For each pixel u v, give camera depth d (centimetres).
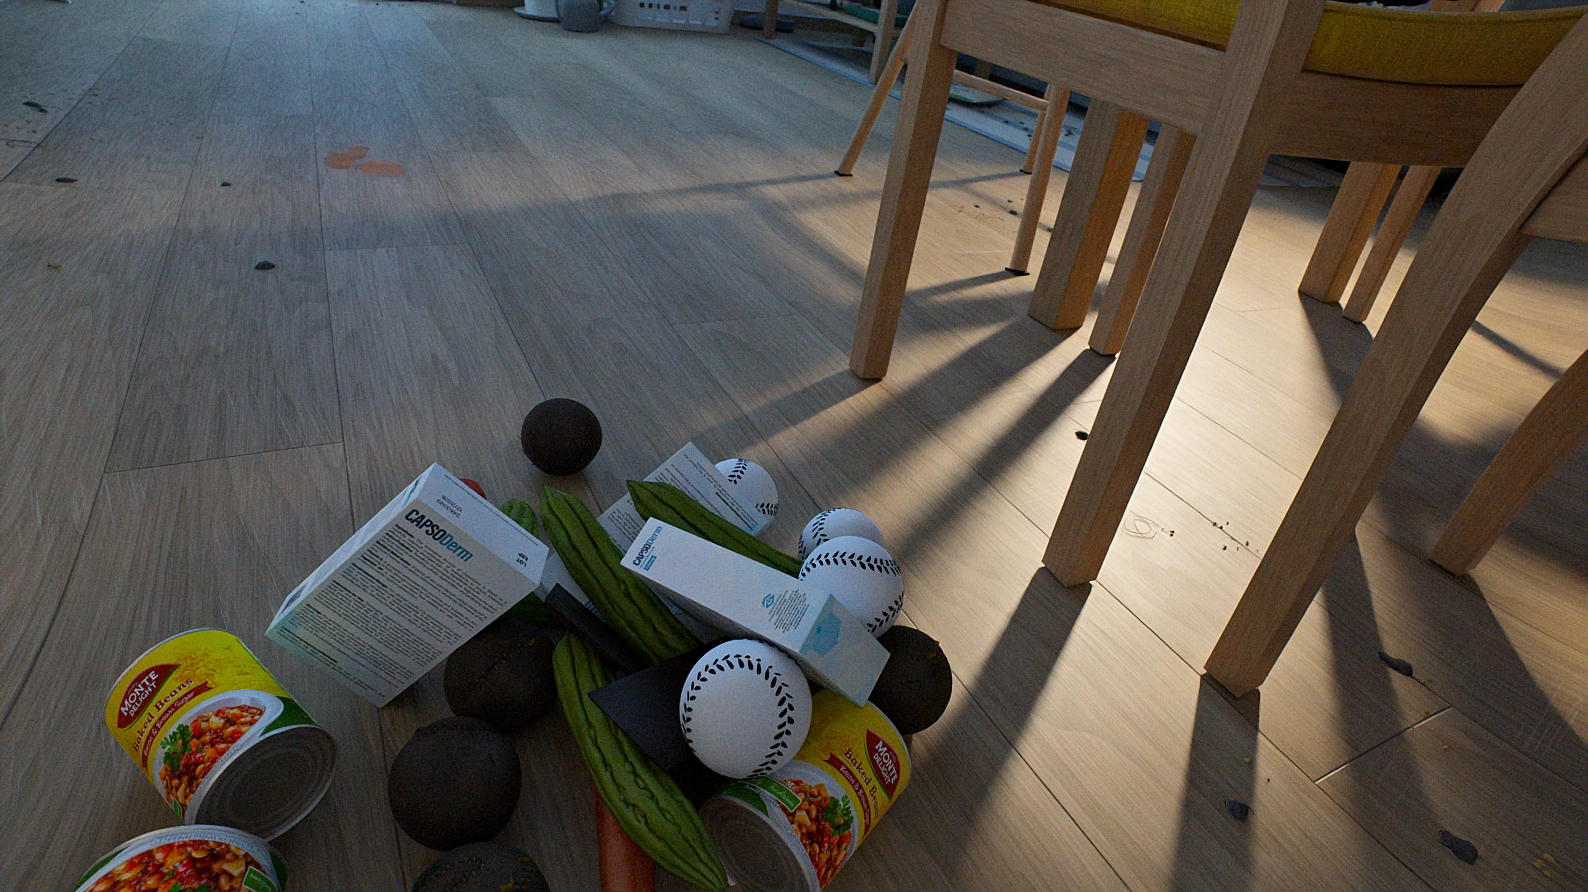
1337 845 53.8
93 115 150.5
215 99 172.4
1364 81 56.3
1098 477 67.9
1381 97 57.8
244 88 183.1
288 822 45.7
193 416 76.9
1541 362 142.5
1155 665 66.4
